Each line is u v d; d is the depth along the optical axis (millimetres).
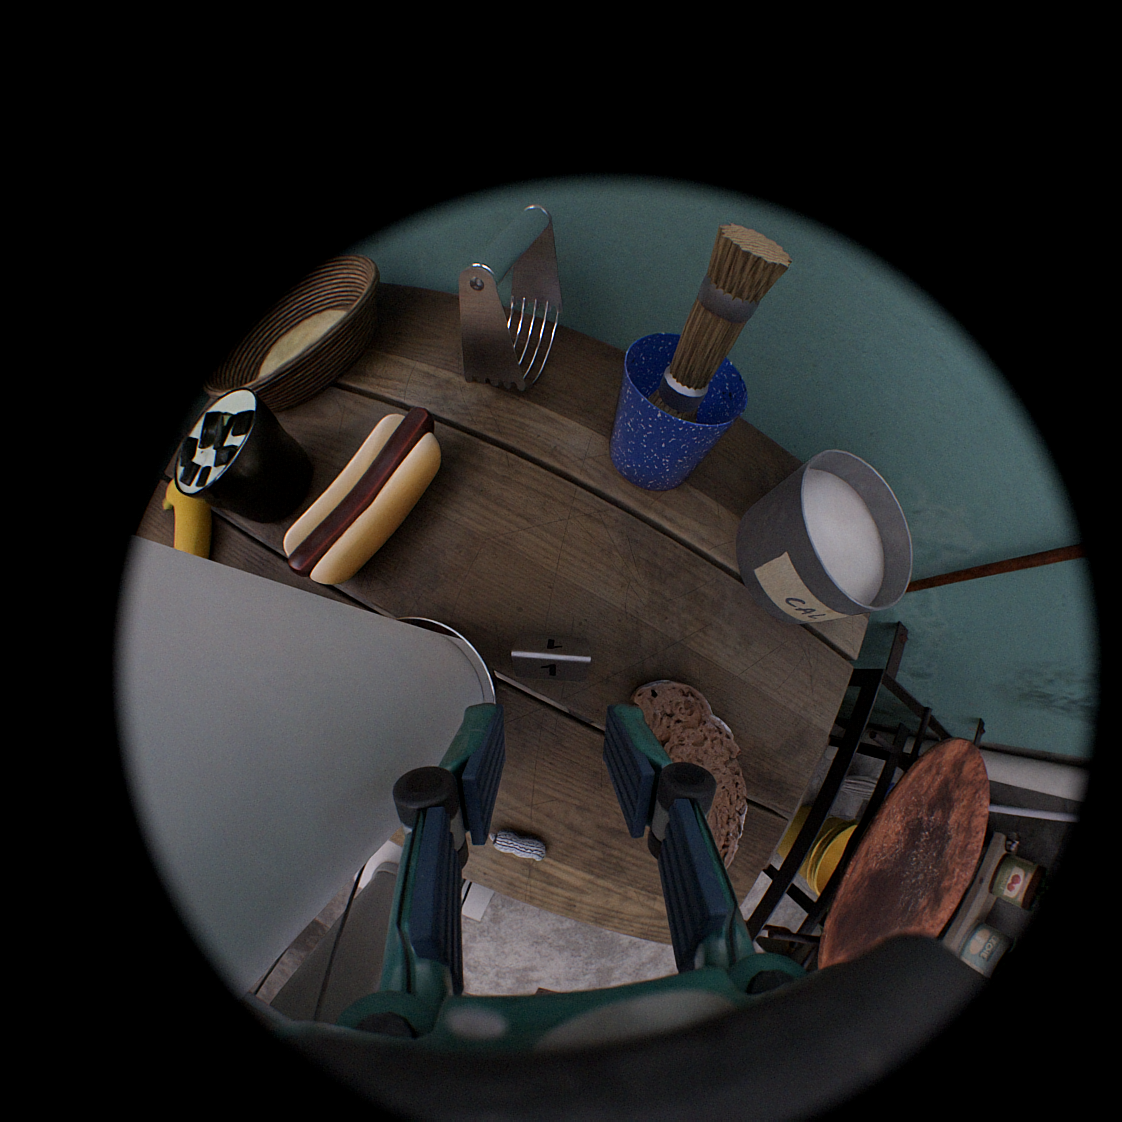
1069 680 225
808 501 206
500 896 974
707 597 256
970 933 561
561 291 203
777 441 277
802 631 272
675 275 160
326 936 421
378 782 79
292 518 200
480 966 957
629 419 180
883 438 203
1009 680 329
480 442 226
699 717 241
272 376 139
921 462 197
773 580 226
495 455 229
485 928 964
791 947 449
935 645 402
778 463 269
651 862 250
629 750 92
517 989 978
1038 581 186
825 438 241
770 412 249
